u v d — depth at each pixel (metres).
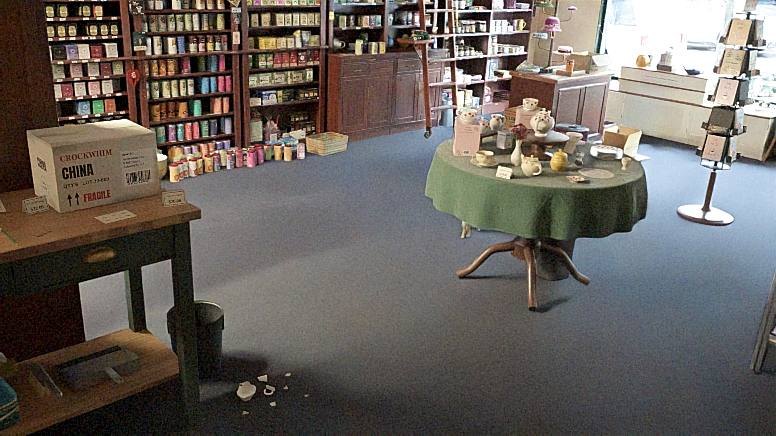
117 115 5.493
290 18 6.279
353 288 3.891
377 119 7.121
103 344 2.797
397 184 5.731
